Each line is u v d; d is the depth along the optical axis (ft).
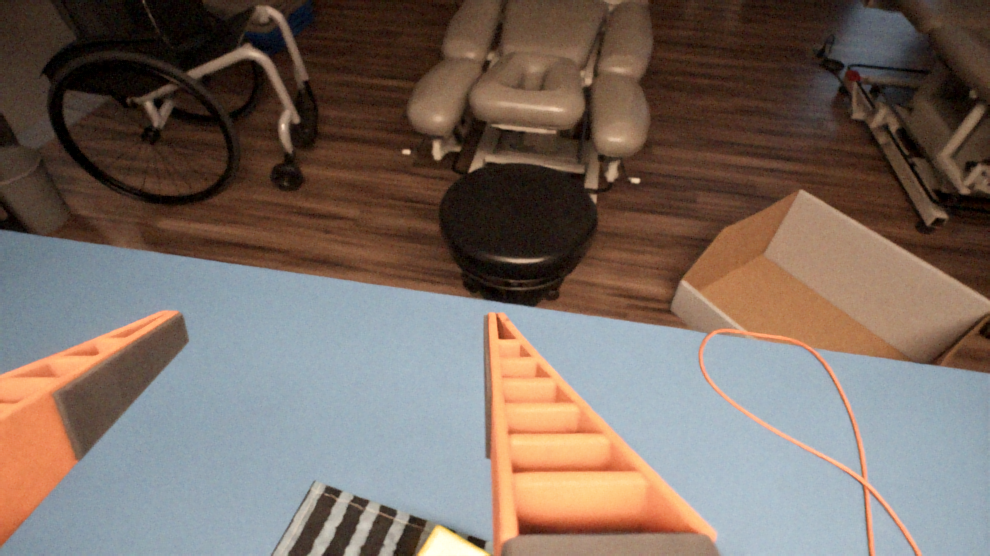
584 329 2.045
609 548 0.179
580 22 5.753
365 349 1.961
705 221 6.580
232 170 6.348
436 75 4.836
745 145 7.823
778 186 7.123
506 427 0.251
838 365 1.949
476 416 1.778
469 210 3.840
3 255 2.269
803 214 5.497
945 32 6.185
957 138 5.982
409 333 2.016
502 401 0.274
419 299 2.137
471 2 6.090
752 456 1.696
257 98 7.649
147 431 1.718
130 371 0.337
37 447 0.269
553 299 5.574
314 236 6.254
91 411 0.303
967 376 1.925
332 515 1.535
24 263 2.238
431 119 4.498
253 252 6.046
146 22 6.514
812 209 5.389
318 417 1.765
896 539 1.526
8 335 1.974
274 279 2.199
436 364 1.920
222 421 1.748
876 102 8.160
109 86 5.657
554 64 4.884
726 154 7.644
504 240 3.624
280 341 1.979
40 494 0.271
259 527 1.519
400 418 1.768
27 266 2.226
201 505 1.558
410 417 1.771
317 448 1.689
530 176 4.147
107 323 2.023
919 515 1.575
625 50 5.219
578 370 1.914
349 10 11.262
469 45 5.327
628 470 0.229
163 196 6.481
